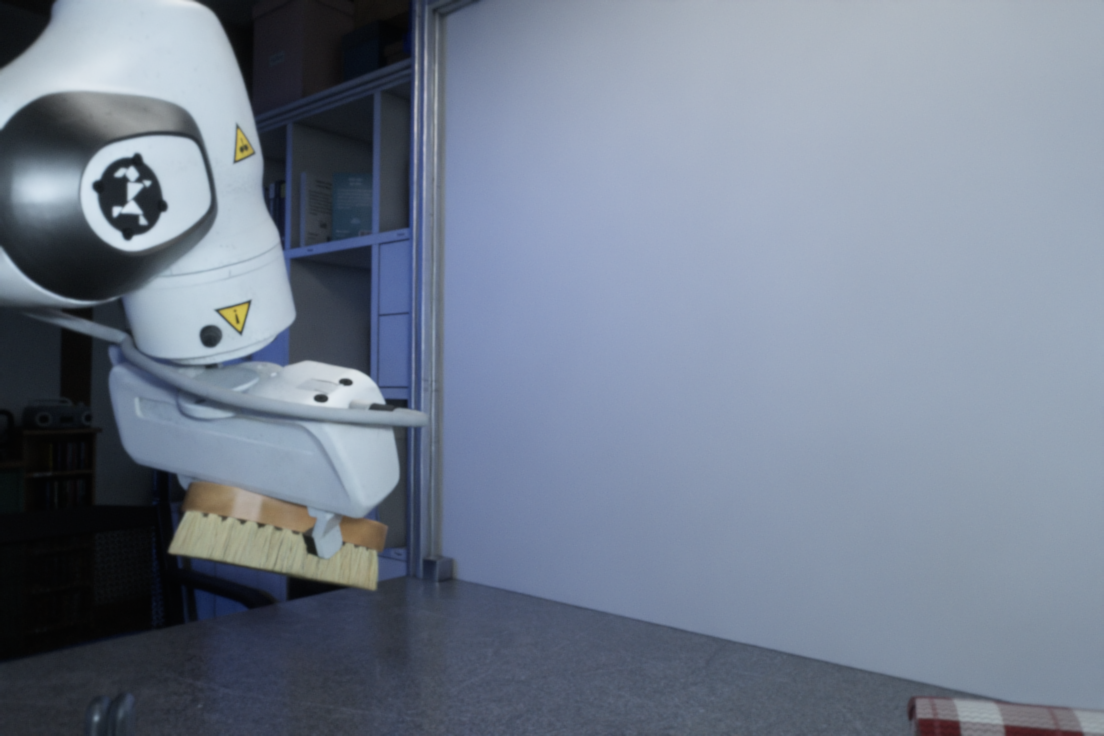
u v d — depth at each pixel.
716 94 1.089
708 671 0.942
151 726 0.778
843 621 0.962
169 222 0.354
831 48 0.987
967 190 0.885
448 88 1.434
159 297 0.413
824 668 0.952
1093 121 0.810
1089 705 0.801
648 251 1.154
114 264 0.333
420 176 1.416
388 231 1.884
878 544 0.938
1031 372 0.842
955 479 0.887
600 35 1.218
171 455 0.508
